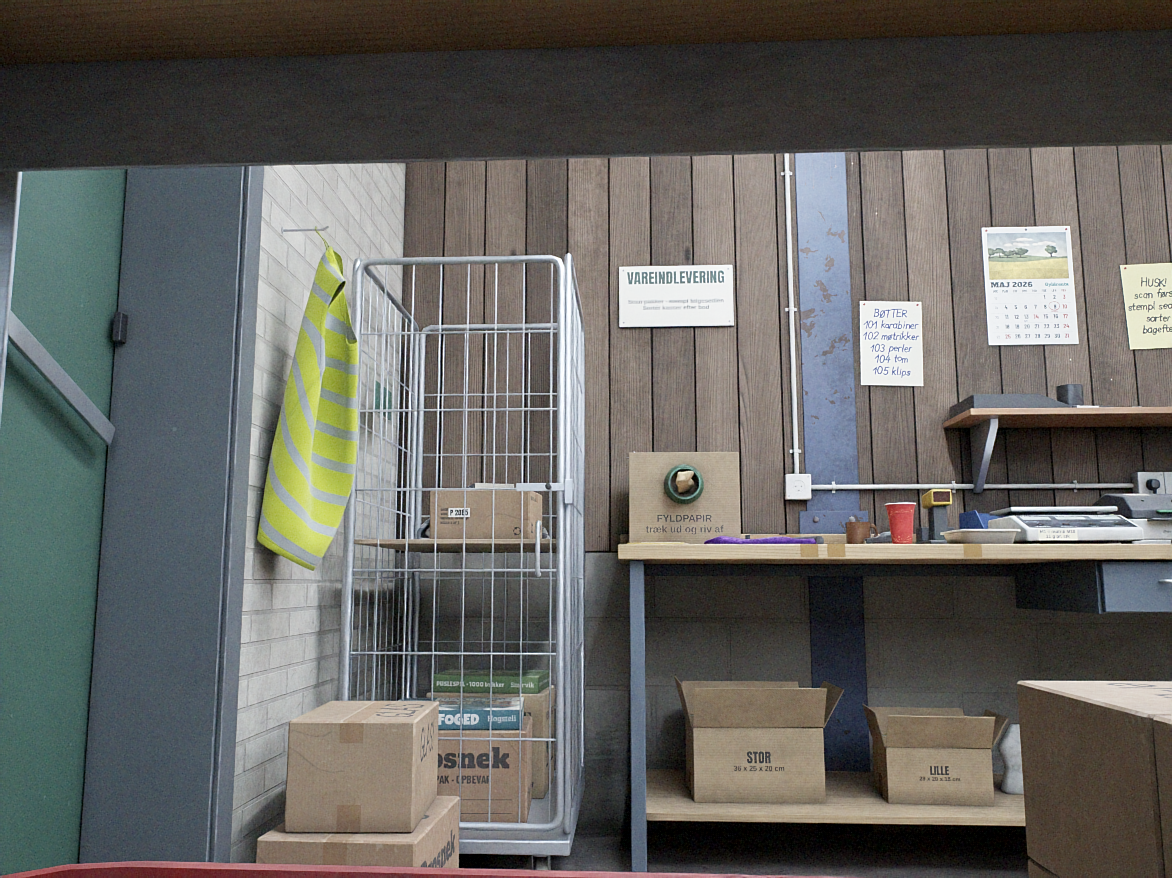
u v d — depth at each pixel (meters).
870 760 3.210
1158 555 2.526
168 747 1.912
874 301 3.422
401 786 1.984
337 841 1.923
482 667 3.323
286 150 0.318
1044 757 1.388
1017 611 3.249
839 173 3.495
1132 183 3.434
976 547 2.554
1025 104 0.306
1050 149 3.468
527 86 0.316
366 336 3.047
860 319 3.415
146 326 2.040
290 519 2.128
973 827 3.160
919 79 0.309
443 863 2.143
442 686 2.971
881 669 3.249
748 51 0.314
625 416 3.419
